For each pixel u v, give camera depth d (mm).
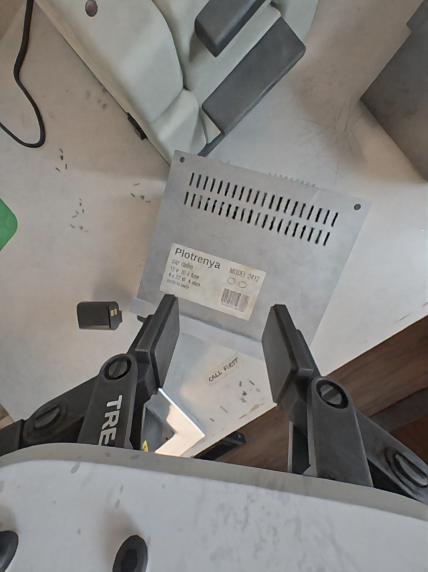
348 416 54
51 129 286
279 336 81
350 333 264
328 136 236
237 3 116
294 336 77
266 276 170
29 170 300
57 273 319
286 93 236
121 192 284
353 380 987
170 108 167
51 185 298
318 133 237
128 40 117
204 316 182
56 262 316
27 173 301
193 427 304
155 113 155
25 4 266
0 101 291
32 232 315
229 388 302
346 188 240
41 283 326
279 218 163
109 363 67
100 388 58
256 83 163
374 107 219
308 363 66
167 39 122
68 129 282
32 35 271
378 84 202
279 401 79
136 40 117
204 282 178
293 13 161
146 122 161
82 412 57
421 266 240
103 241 299
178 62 139
